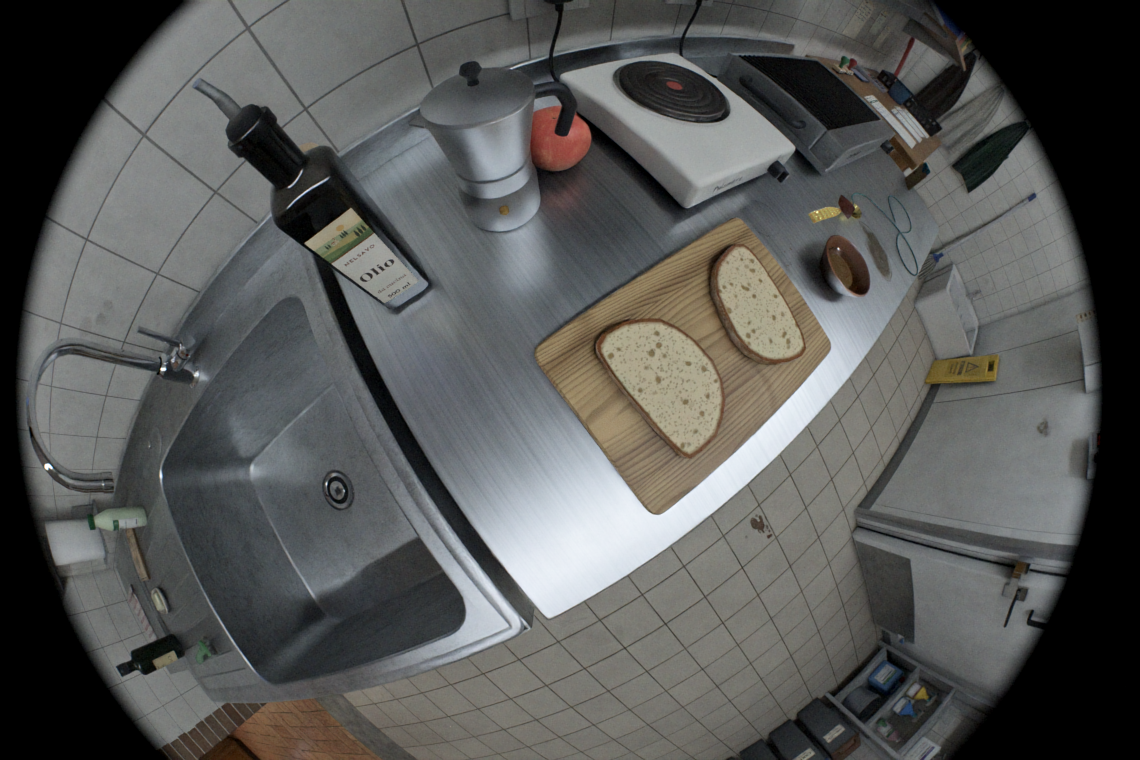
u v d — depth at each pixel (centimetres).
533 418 31.8
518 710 106.2
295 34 10.7
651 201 34.5
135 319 18.5
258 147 9.5
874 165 37.3
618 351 29.1
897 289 33.9
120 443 23.6
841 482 117.7
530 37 27.4
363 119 27.4
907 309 128.0
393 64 22.4
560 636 111.7
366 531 57.4
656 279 31.3
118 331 15.9
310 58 14.8
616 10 25.8
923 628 59.6
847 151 27.6
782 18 27.5
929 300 113.7
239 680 26.1
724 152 28.8
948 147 53.3
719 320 30.8
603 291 33.2
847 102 29.8
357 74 20.8
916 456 100.9
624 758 100.4
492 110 17.9
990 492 42.8
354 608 55.2
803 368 30.3
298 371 49.0
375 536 57.3
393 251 24.6
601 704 106.7
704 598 113.1
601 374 30.2
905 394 122.2
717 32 33.3
